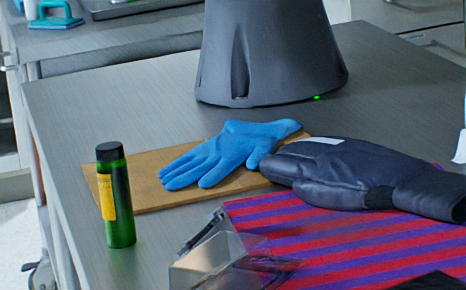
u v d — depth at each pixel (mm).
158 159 1462
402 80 1685
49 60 2607
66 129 1667
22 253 3869
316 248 1129
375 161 1232
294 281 1063
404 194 1174
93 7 2657
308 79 1649
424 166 1219
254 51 1640
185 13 2620
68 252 2025
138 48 2654
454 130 1434
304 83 1645
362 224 1172
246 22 1641
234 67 1660
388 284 1031
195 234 1216
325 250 1121
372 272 1059
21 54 2524
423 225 1149
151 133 1592
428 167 1220
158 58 2026
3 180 4363
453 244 1095
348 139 1323
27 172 4331
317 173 1253
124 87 1860
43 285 3439
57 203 1423
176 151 1484
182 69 1925
